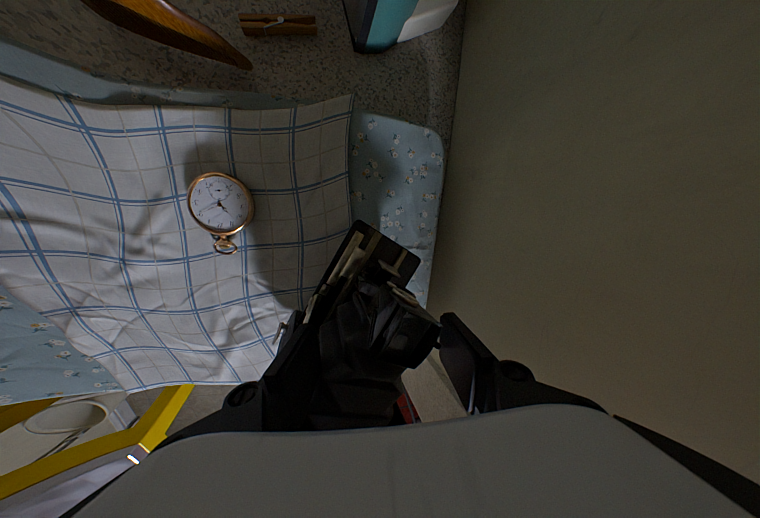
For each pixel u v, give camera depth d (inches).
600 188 4.02
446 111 8.87
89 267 4.50
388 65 7.41
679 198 2.82
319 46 6.39
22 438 25.30
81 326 4.76
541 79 5.03
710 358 2.56
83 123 3.73
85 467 8.63
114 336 5.24
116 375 5.58
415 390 12.65
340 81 7.06
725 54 2.52
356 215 7.06
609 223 3.89
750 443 2.40
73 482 8.43
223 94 4.62
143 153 4.30
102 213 4.33
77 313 4.66
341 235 7.05
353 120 6.02
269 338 7.32
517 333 6.26
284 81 6.44
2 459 24.54
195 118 4.52
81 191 4.05
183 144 4.63
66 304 4.55
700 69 2.64
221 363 6.93
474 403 2.69
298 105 5.37
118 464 8.92
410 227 7.95
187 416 43.04
